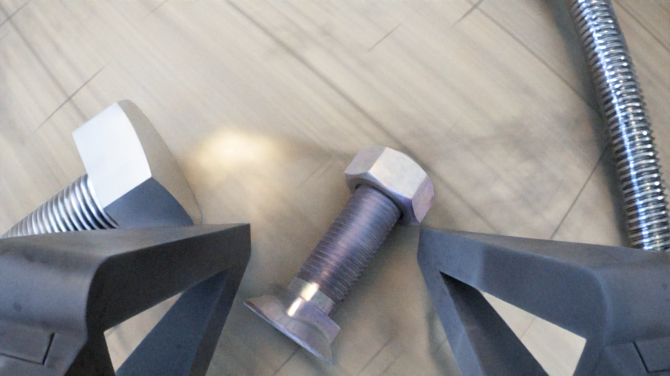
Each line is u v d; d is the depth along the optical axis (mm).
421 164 141
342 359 123
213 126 141
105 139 98
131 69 146
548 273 61
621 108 131
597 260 56
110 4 154
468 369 88
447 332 101
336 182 138
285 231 132
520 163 144
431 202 125
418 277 131
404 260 132
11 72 144
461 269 94
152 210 101
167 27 152
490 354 85
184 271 78
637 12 171
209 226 103
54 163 135
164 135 139
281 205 135
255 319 124
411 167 117
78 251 52
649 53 164
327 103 146
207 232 90
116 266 54
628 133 129
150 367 80
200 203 134
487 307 97
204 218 132
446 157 143
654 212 123
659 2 175
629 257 56
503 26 160
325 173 139
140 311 61
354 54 152
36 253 50
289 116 144
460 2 162
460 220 137
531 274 66
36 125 138
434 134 145
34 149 136
